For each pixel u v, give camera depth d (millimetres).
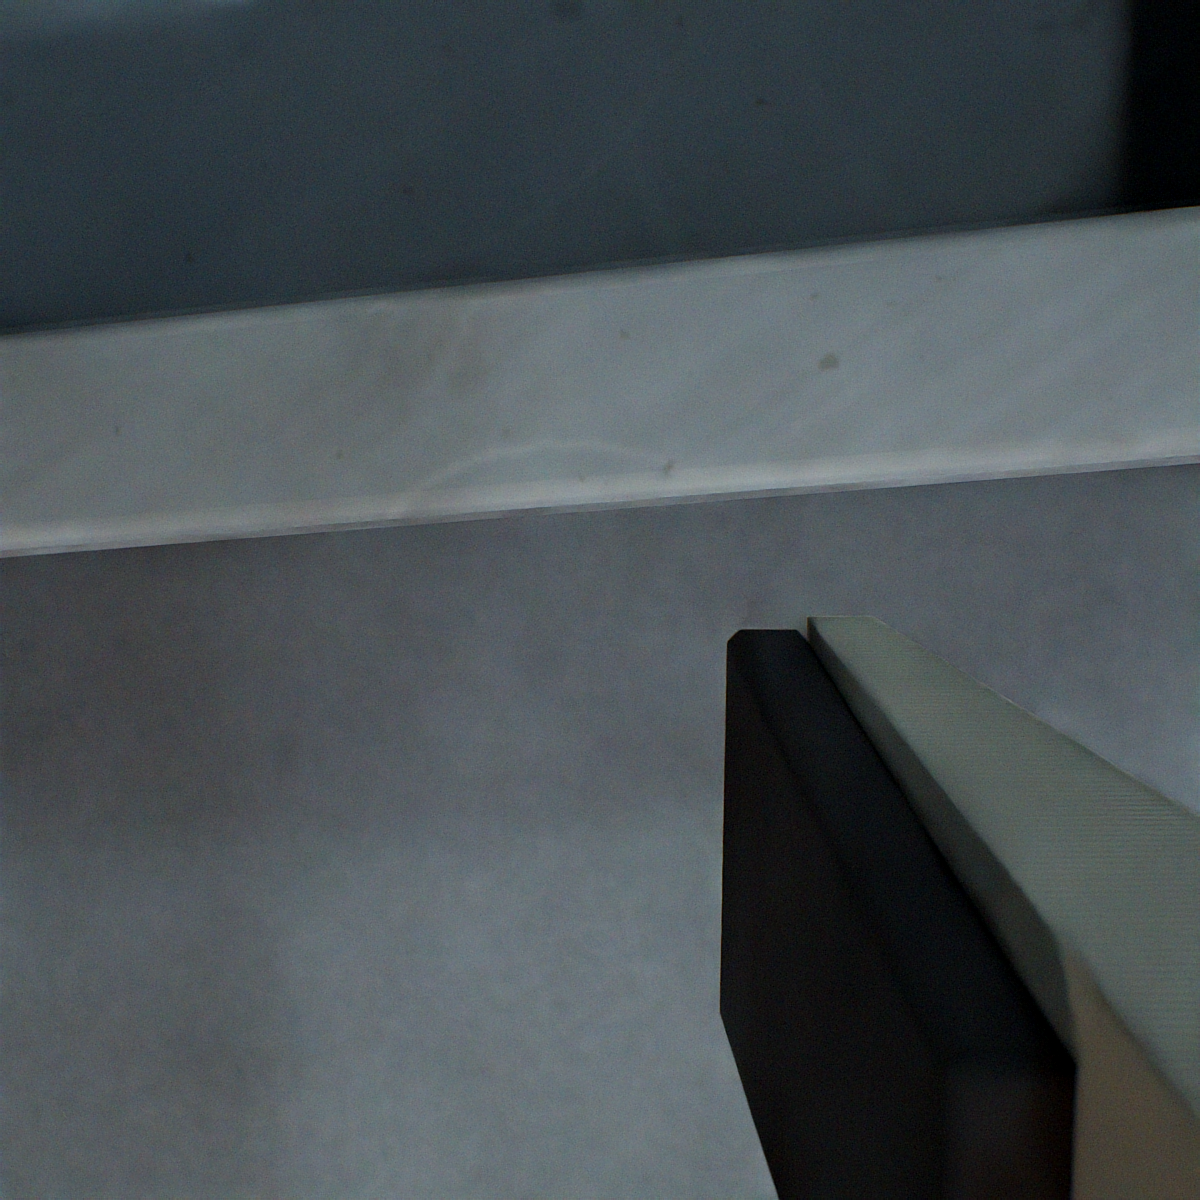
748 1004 73
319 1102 176
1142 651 161
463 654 175
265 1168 177
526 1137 172
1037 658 163
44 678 184
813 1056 62
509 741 174
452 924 174
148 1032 181
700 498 136
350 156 174
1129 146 158
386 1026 175
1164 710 161
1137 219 128
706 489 134
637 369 134
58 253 180
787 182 164
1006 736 64
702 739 169
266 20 176
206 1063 179
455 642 175
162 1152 180
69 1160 182
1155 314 126
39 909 184
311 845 178
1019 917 51
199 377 142
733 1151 168
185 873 180
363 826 176
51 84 181
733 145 165
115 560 183
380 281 172
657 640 171
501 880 173
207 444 142
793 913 65
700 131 166
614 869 171
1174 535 161
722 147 166
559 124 169
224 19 177
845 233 163
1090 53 159
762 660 74
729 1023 77
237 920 179
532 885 173
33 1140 183
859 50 163
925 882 56
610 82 168
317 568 178
